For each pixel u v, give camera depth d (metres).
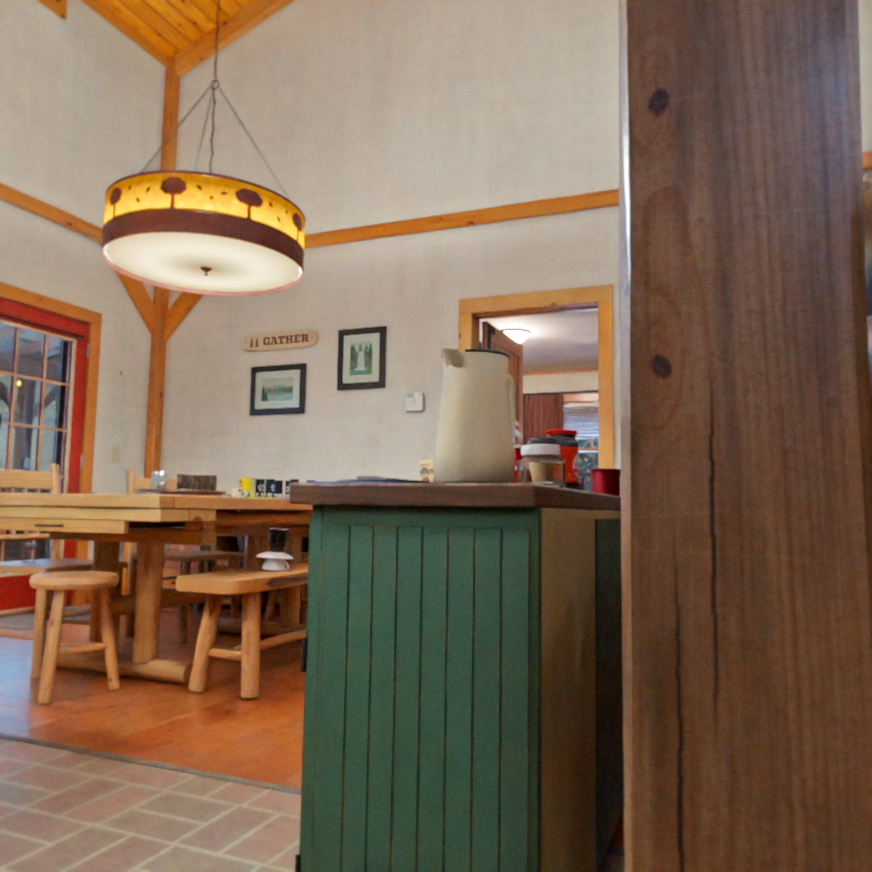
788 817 0.531
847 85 0.563
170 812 1.749
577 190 4.876
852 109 0.561
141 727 2.415
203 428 5.867
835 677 0.528
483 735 1.026
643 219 0.612
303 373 5.530
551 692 1.074
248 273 3.563
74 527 2.788
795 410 0.555
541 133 5.010
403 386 5.228
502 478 1.121
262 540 4.199
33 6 5.095
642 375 0.600
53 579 2.735
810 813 0.526
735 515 0.564
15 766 2.038
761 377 0.566
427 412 5.138
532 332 7.389
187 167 6.187
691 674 0.565
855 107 0.562
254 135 5.948
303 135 5.764
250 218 3.149
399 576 1.097
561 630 1.142
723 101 0.597
